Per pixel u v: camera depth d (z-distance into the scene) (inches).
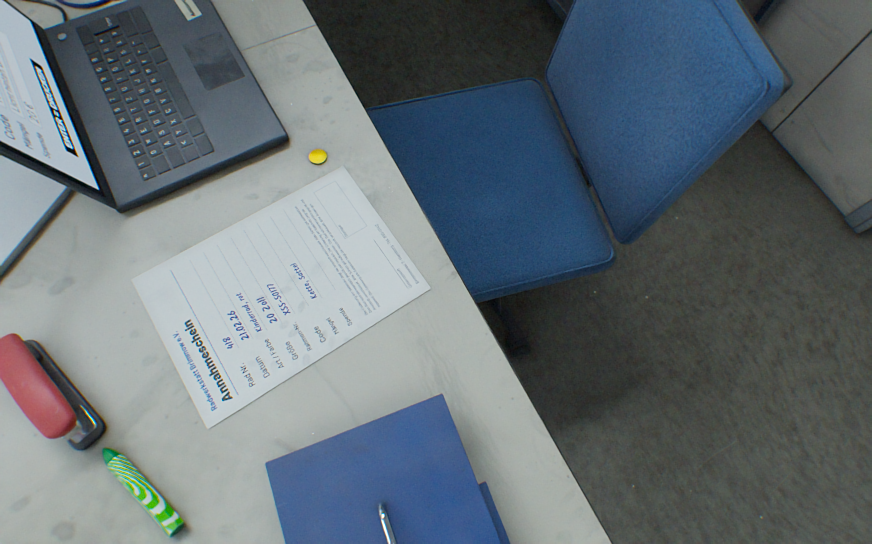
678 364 56.56
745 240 62.49
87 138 28.25
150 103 29.47
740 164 66.52
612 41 36.09
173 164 28.04
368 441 20.70
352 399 24.53
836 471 53.04
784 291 60.21
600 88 38.36
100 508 22.44
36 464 22.99
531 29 73.71
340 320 25.87
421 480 20.24
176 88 29.90
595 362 56.30
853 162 60.59
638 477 52.13
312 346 25.33
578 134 42.41
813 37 58.93
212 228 27.52
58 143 25.28
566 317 58.07
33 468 22.93
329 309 26.05
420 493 20.07
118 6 32.08
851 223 63.38
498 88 46.76
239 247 27.12
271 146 29.18
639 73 34.26
